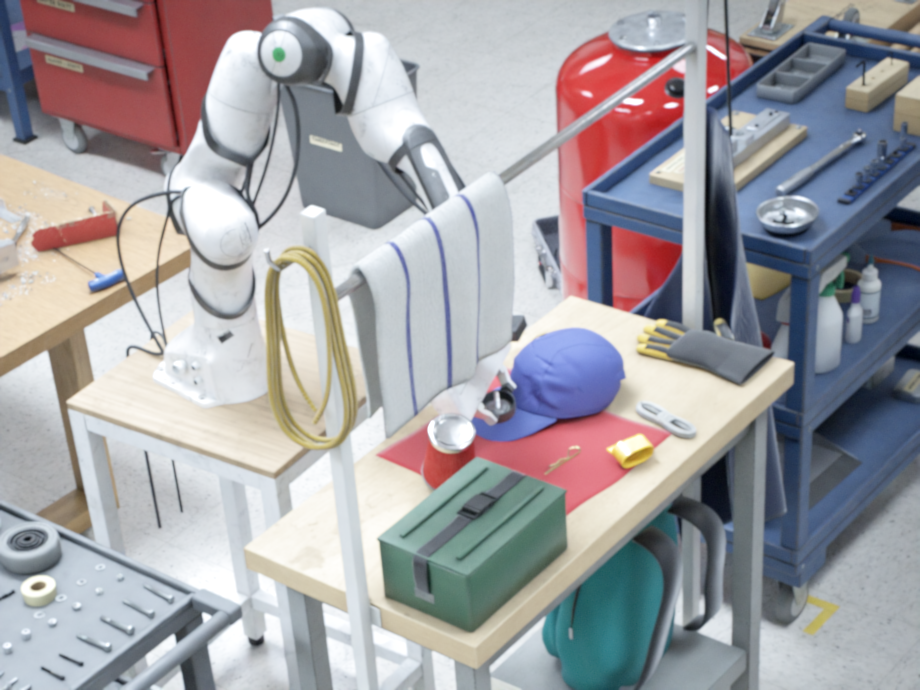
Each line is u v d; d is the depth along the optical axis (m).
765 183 3.949
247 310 3.569
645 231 3.894
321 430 3.549
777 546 4.098
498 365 3.418
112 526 3.860
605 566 3.667
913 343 5.042
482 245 3.050
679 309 3.724
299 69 3.247
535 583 3.158
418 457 3.456
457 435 3.268
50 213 4.436
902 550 4.418
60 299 4.138
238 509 4.171
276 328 2.858
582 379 3.447
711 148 3.650
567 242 4.765
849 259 4.363
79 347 4.541
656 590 3.761
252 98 3.357
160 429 3.603
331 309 2.792
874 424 4.443
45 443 5.092
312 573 3.236
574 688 3.860
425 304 2.991
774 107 4.192
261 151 3.413
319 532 3.319
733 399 3.496
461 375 3.112
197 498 4.840
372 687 3.247
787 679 4.133
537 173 5.943
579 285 4.783
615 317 3.743
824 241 3.703
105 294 4.136
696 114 3.433
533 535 3.118
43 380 5.327
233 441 3.550
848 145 3.996
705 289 3.703
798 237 3.776
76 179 6.215
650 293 4.682
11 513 3.565
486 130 6.192
